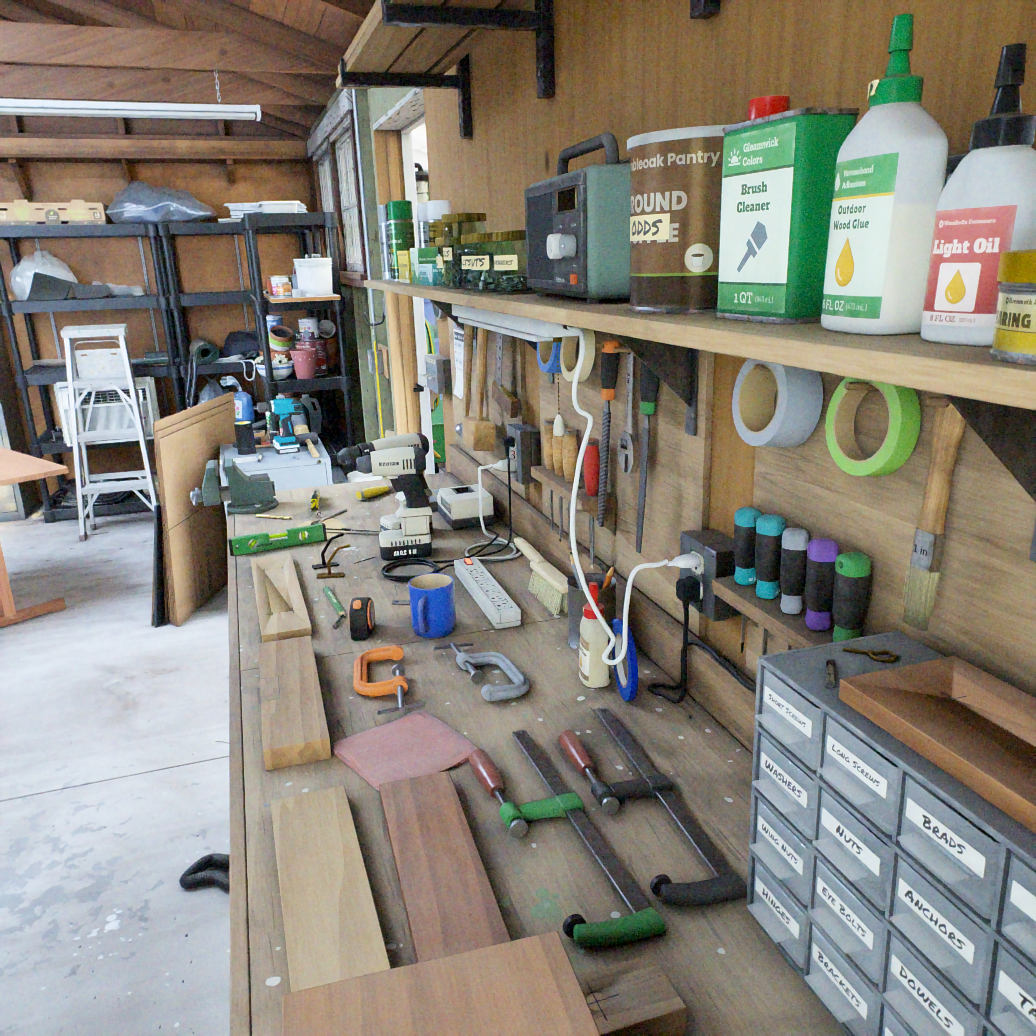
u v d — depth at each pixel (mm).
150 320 6025
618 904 931
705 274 871
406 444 2082
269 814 1103
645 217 889
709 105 1158
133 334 6017
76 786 2778
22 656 3710
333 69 3949
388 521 2116
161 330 6063
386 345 4245
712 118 1155
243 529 2270
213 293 5808
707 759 1183
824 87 942
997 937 591
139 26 4405
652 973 795
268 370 4702
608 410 1462
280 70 3897
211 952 2089
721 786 1124
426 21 1563
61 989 2008
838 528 988
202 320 6123
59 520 5663
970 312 533
